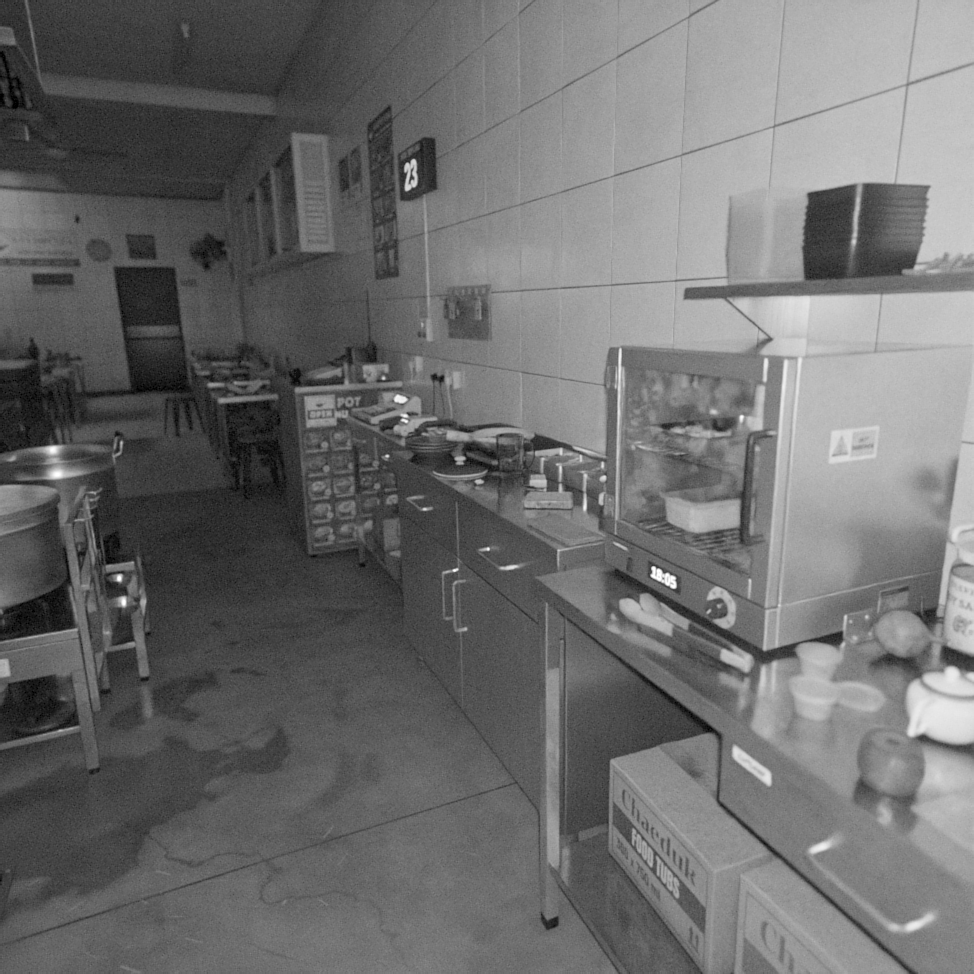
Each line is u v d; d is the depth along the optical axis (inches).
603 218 85.91
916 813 31.76
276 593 146.82
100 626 107.52
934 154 49.81
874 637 45.78
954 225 49.07
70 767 92.51
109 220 481.49
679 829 55.30
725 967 53.79
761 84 62.51
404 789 86.42
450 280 132.43
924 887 30.18
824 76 56.86
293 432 165.53
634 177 79.68
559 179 94.00
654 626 48.80
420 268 146.49
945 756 35.61
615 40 80.21
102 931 68.21
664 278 76.90
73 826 81.99
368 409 146.73
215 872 74.66
